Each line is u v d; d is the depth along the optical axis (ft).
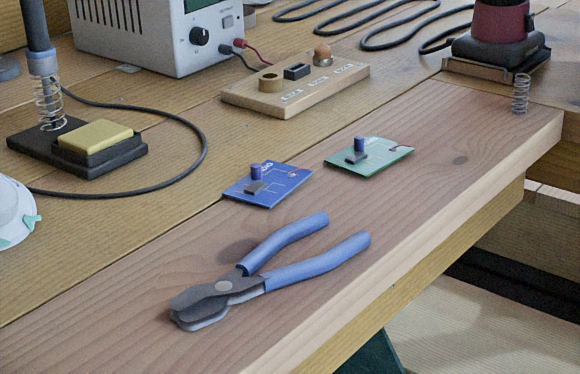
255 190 2.529
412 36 3.864
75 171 2.710
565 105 3.109
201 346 1.941
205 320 2.004
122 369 1.879
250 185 2.558
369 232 2.361
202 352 1.922
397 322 4.736
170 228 2.422
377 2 4.325
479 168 2.684
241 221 2.437
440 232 2.497
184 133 2.992
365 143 2.824
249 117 3.100
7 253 2.322
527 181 4.920
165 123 3.076
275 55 3.698
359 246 2.246
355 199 2.531
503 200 3.165
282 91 3.176
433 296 4.943
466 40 3.400
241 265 2.157
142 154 2.832
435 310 4.823
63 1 4.005
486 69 3.336
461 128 2.958
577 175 3.321
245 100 3.151
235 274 2.142
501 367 4.374
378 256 2.251
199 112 3.156
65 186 2.663
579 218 4.703
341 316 2.154
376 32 3.907
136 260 2.272
